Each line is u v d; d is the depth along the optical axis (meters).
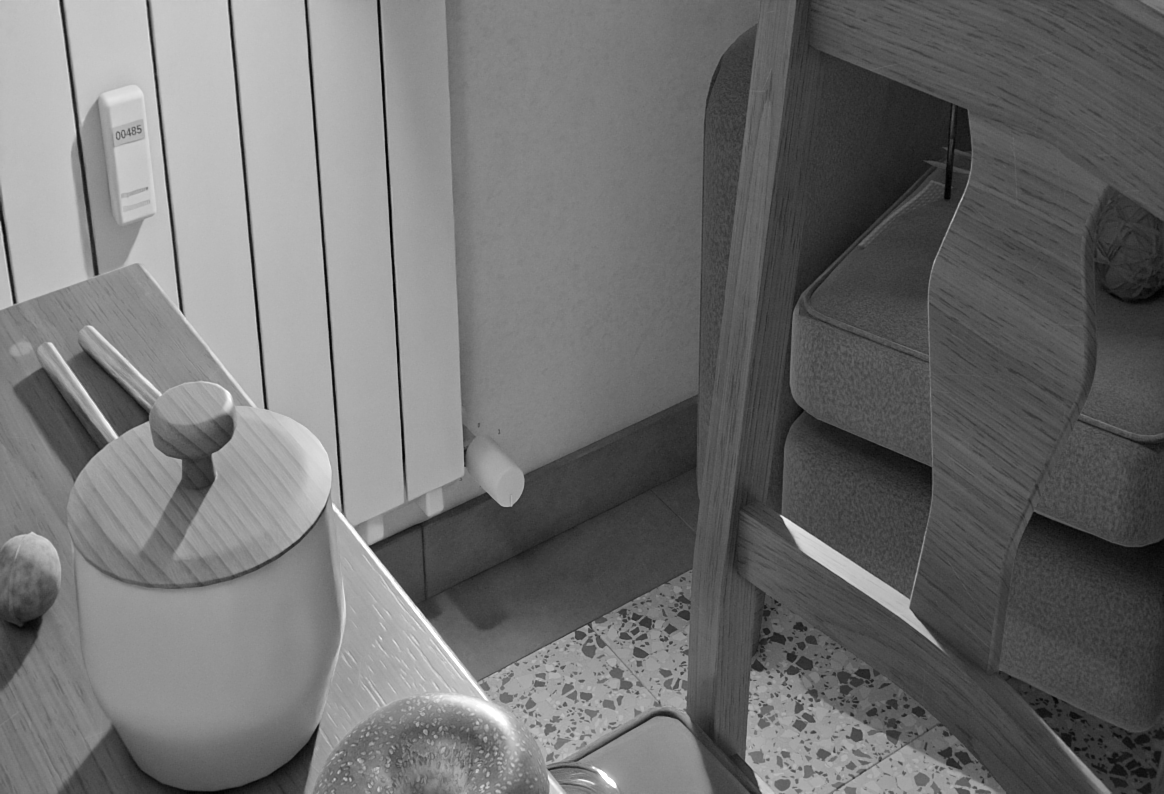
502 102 1.948
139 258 1.634
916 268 1.737
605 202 2.085
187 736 0.654
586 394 2.168
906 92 1.905
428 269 1.837
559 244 2.064
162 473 0.676
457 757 0.655
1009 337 0.960
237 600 0.638
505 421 2.103
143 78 1.578
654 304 2.188
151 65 1.579
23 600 0.746
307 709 0.680
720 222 1.764
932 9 0.963
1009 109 0.939
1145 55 0.849
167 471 0.676
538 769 0.651
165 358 0.934
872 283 1.720
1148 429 1.557
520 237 2.025
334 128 1.714
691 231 2.185
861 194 1.854
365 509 1.891
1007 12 0.924
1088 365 0.920
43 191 1.556
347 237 1.764
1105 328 1.657
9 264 1.629
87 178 1.577
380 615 0.764
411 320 1.846
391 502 1.910
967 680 1.008
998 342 0.968
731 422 1.124
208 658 0.642
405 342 1.850
